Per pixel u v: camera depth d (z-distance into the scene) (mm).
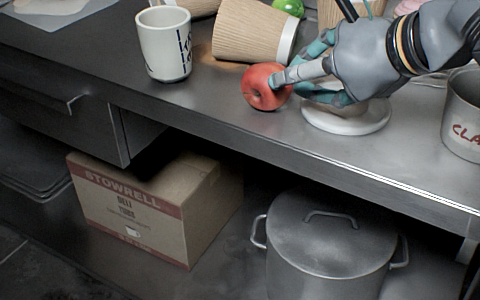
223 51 718
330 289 1018
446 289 1240
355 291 1031
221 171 1272
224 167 1281
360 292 1042
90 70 746
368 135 613
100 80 733
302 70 510
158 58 671
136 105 721
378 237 1066
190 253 1262
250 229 1403
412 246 1346
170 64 678
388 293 1234
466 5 373
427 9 416
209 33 833
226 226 1413
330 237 1065
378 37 458
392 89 494
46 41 821
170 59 672
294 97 681
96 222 1396
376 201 580
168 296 1238
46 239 1387
